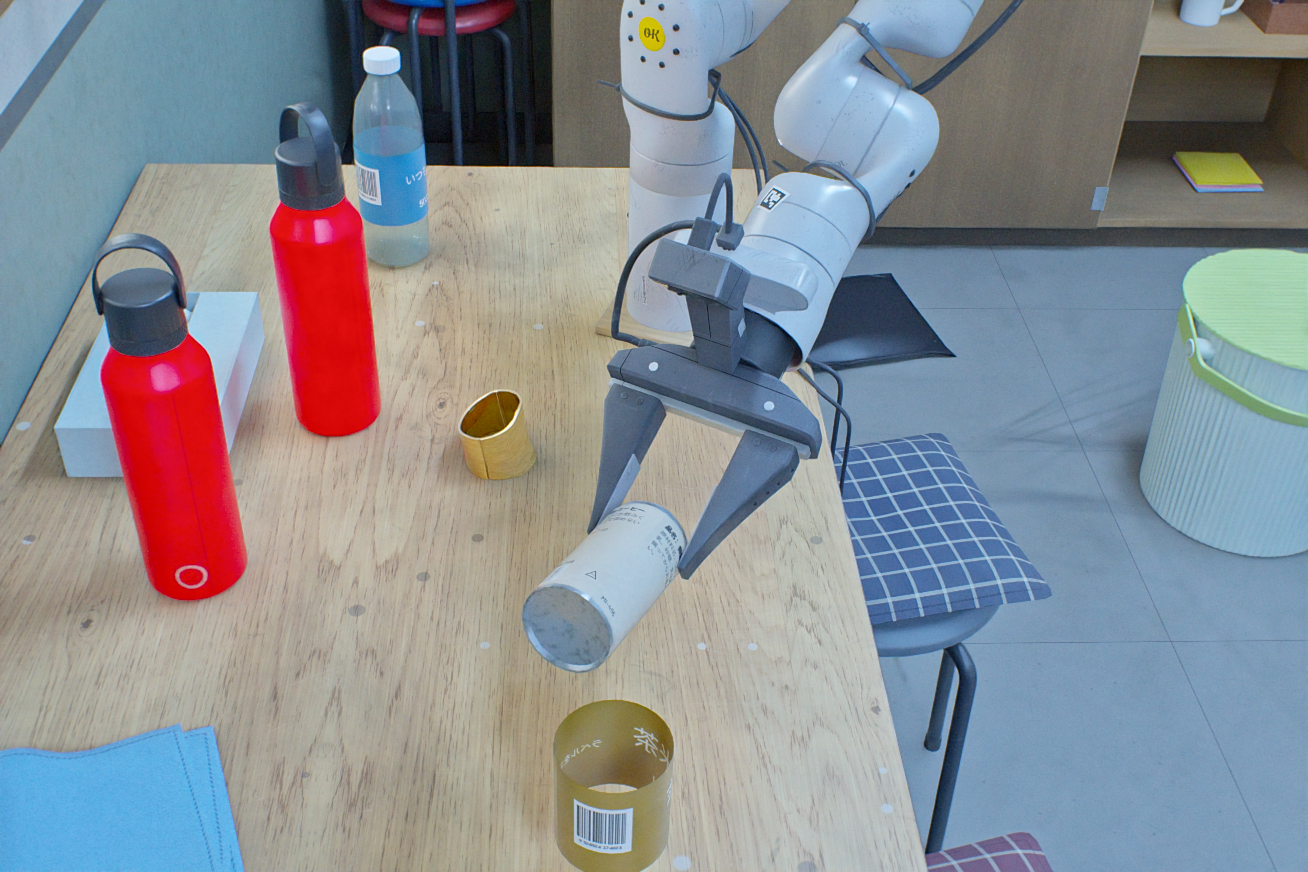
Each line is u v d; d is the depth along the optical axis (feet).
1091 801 6.099
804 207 2.898
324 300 3.767
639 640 3.454
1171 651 6.822
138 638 3.402
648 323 4.474
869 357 8.607
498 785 3.095
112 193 5.050
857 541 4.967
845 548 3.743
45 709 3.220
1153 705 6.545
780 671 3.389
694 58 3.896
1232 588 7.187
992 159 9.302
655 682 3.348
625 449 2.817
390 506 3.813
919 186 9.396
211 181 5.211
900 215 9.519
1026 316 9.146
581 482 3.921
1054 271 9.607
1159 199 9.925
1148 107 10.879
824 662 3.417
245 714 3.228
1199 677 6.694
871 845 3.005
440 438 4.054
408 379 4.275
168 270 4.716
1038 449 8.042
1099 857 5.873
